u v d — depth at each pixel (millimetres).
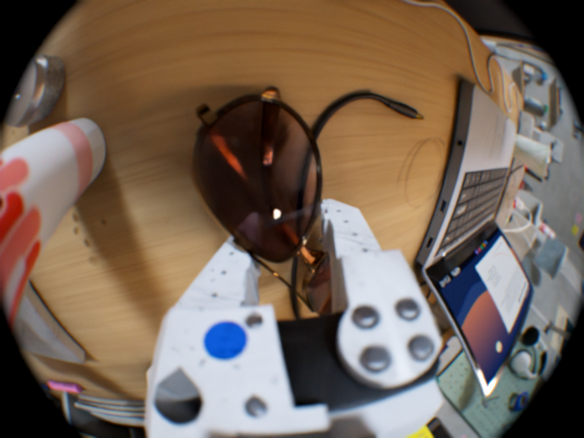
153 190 87
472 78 138
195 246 110
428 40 100
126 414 144
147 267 102
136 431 211
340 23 79
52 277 70
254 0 60
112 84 55
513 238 441
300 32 77
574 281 321
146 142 75
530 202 548
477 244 273
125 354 125
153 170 83
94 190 71
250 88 84
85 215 73
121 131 67
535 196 923
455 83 131
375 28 86
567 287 338
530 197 544
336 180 128
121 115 64
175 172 88
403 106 113
